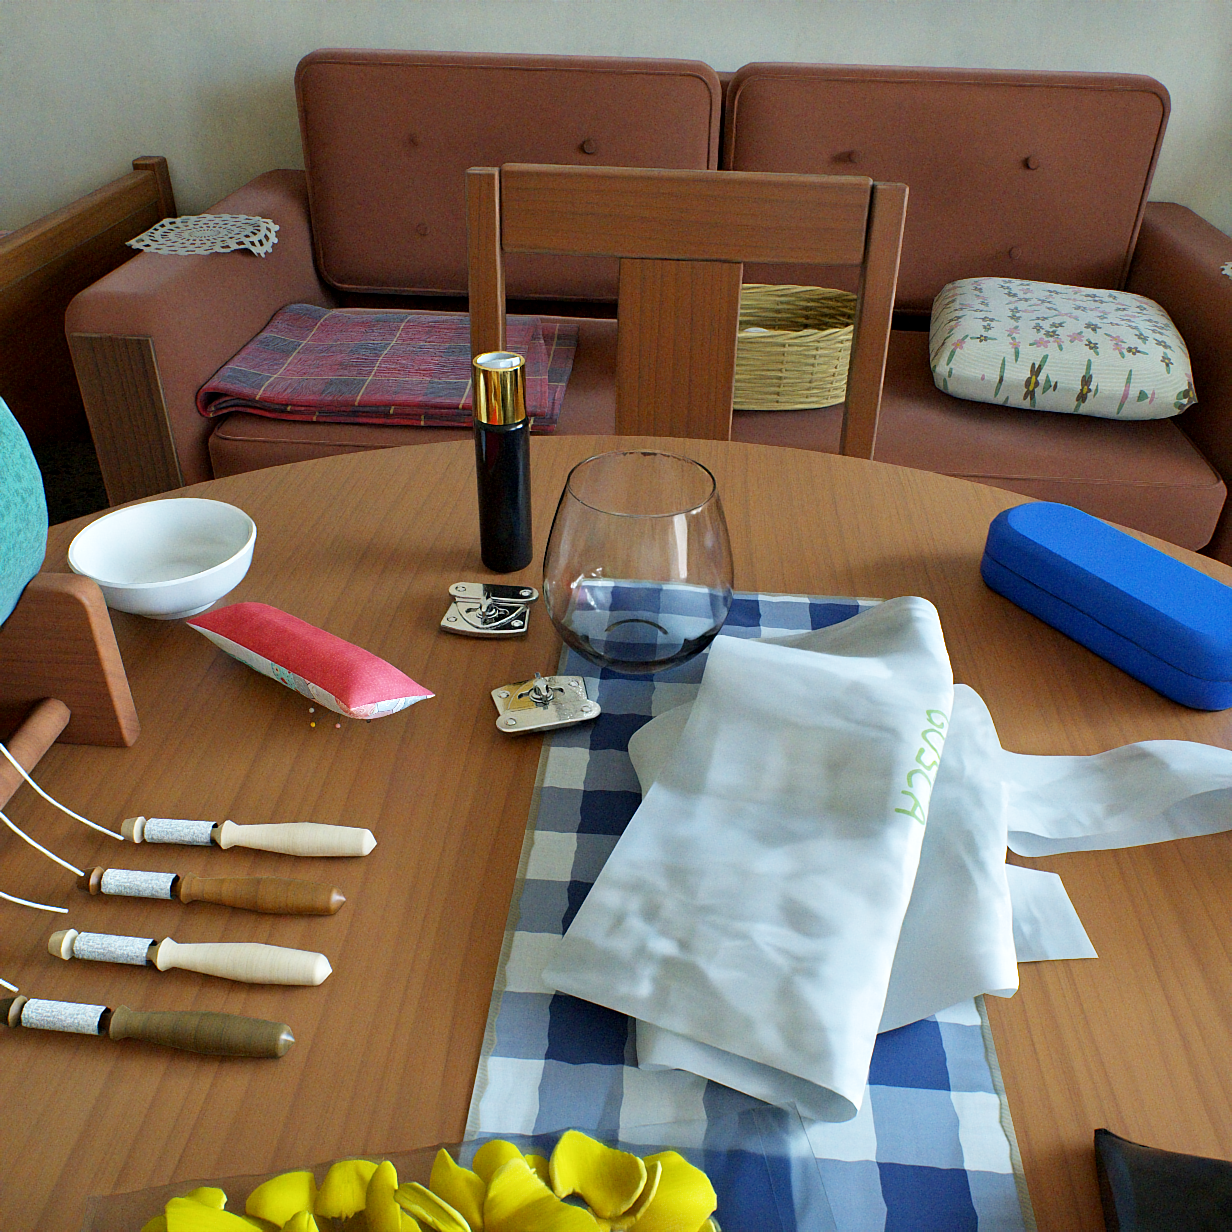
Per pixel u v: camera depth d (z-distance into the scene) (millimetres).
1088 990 411
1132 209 1830
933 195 1837
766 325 1712
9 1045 383
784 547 679
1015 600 625
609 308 2105
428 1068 379
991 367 1544
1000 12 1946
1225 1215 319
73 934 410
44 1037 386
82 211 1879
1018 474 1508
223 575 582
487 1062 380
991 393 1566
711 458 781
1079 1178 351
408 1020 395
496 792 493
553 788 495
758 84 1772
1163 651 550
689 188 1048
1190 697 547
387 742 520
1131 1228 316
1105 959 423
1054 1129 365
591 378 1715
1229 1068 385
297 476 745
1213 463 1571
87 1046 383
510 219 1071
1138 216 1842
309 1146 355
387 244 1938
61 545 663
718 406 1143
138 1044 384
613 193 1055
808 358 1545
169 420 1538
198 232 1736
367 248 1943
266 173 2095
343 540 675
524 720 520
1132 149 1776
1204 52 1958
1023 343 1539
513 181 1056
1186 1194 325
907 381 1738
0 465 432
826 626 607
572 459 775
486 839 469
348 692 492
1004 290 1695
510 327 1790
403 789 494
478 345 1122
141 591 562
